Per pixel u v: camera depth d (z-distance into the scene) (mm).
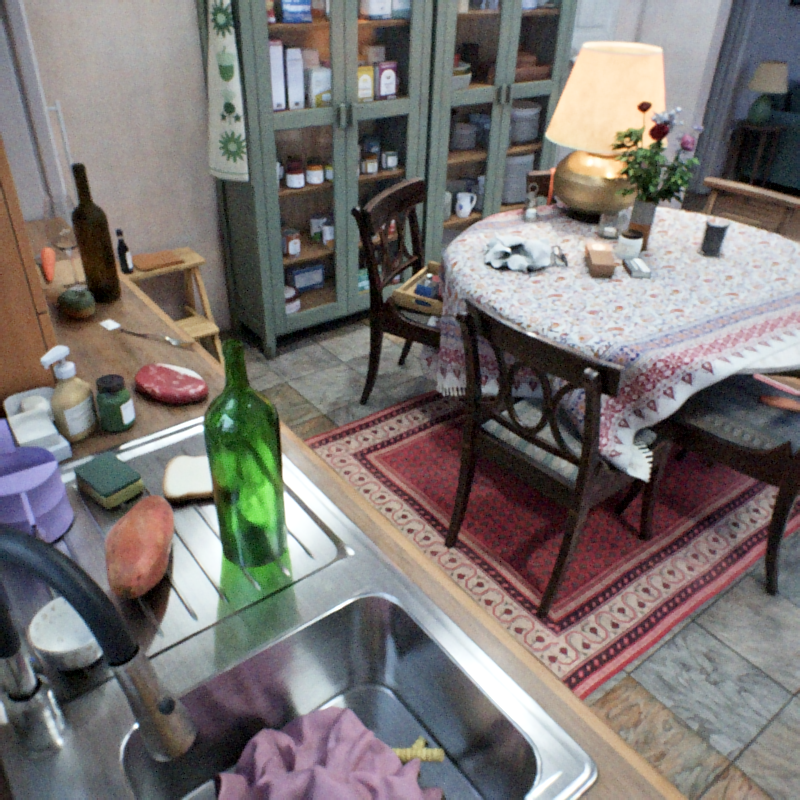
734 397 2224
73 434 1201
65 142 2125
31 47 1934
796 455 1939
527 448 2006
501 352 1867
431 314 2650
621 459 1915
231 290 3341
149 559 904
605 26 4190
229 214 3117
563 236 2603
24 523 980
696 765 1709
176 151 2954
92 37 2581
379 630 979
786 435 2061
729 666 1948
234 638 884
